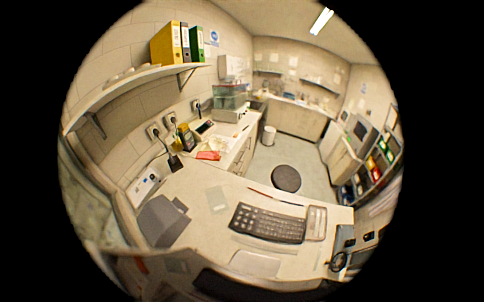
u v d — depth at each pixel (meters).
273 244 0.275
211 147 0.703
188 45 0.314
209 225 0.357
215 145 0.729
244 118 1.053
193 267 0.101
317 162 1.639
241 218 0.365
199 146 0.739
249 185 0.496
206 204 0.430
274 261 0.210
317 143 2.094
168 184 0.505
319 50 0.790
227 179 0.529
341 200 0.830
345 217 0.230
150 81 0.422
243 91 0.922
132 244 0.139
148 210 0.256
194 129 0.745
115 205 0.237
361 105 0.583
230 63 0.968
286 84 1.939
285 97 1.858
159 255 0.081
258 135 2.016
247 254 0.252
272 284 0.078
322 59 0.921
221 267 0.144
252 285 0.078
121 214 0.235
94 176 0.167
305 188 1.288
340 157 1.042
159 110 0.595
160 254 0.085
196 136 0.756
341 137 1.058
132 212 0.317
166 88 0.568
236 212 0.387
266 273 0.174
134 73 0.178
